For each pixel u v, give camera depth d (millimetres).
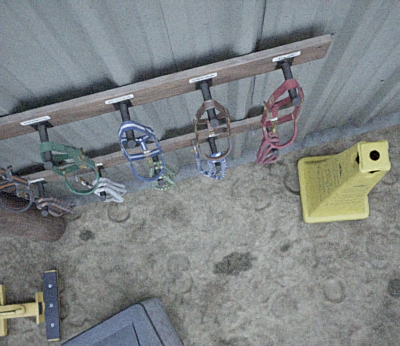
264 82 2049
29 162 2300
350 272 3090
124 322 2395
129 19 1322
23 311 2730
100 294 3102
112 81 1645
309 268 3097
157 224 3142
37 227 2710
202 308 3082
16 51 1336
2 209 2277
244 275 3099
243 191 3155
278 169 3166
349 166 2383
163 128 2302
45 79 1537
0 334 3042
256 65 1660
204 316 3077
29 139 2011
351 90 2480
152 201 3158
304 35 1703
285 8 1468
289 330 3059
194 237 3130
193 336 3065
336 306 3070
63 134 2054
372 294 3073
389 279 3081
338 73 2045
